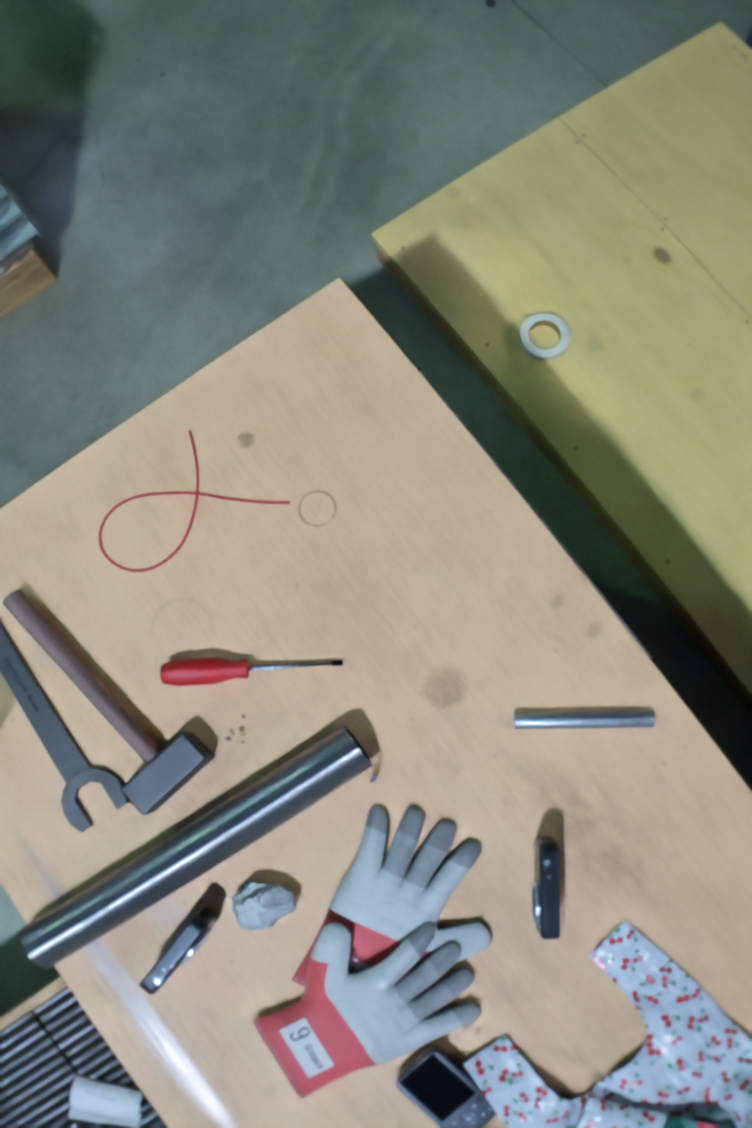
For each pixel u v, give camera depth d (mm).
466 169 2125
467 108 2159
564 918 973
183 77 2259
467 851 984
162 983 942
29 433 2101
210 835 977
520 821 999
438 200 1974
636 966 950
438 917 970
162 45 2288
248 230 2148
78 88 2287
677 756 995
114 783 1042
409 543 1073
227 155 2196
